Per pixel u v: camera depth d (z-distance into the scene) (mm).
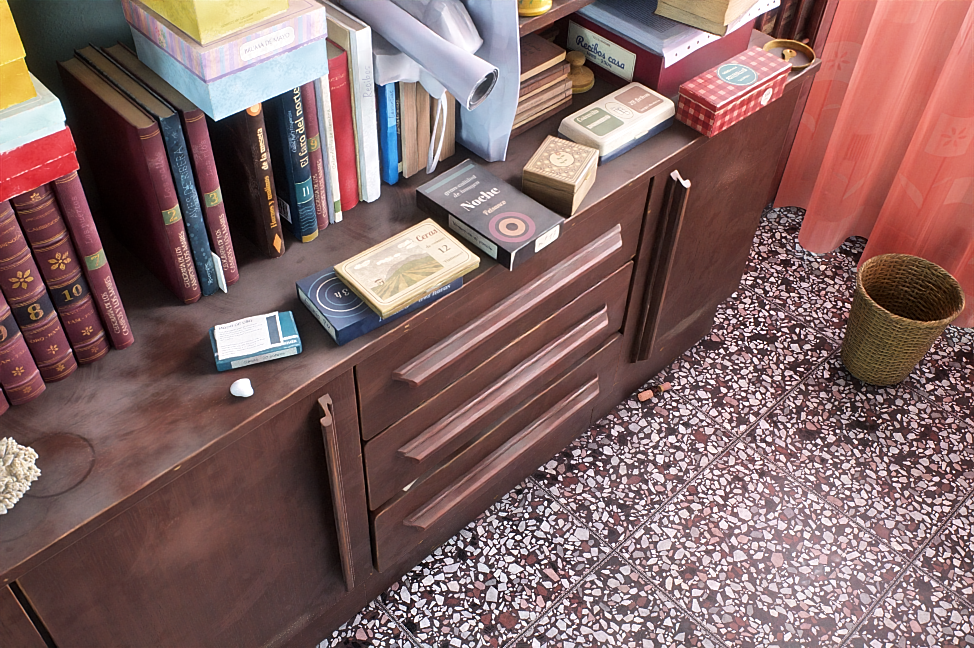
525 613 1747
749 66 1583
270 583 1391
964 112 1975
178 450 1091
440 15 1284
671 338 1994
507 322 1403
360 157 1357
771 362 2193
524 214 1349
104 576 1116
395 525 1553
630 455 1999
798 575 1819
